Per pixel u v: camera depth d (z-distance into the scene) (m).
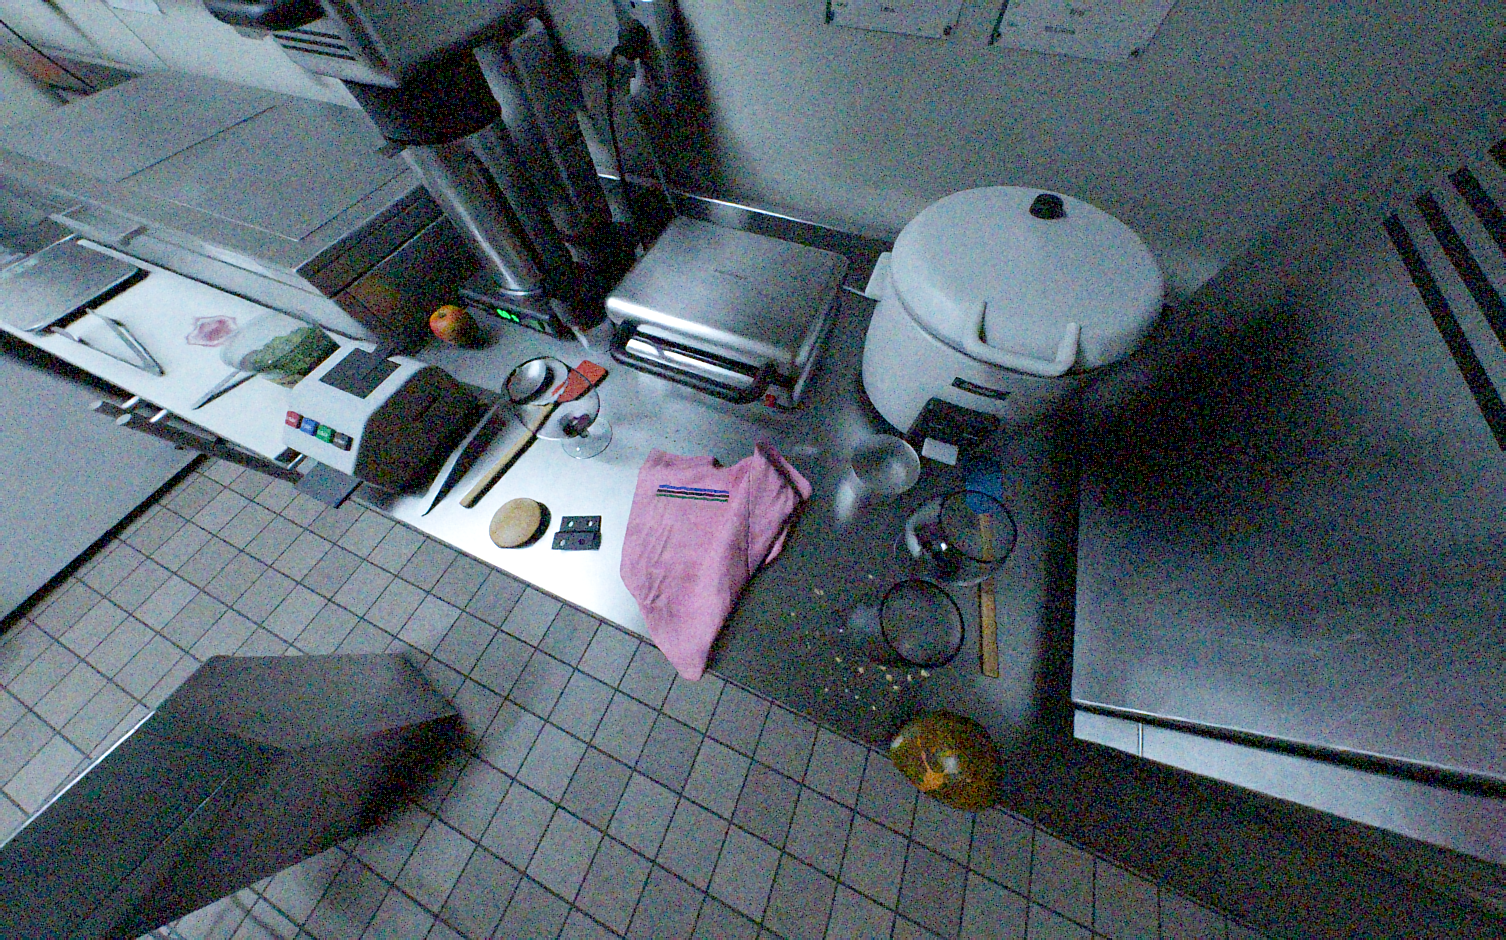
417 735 1.041
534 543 0.469
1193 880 0.327
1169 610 0.300
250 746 0.704
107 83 1.015
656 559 0.453
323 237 0.510
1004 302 0.331
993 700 0.390
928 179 0.527
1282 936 0.312
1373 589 0.198
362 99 0.384
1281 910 0.318
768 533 0.440
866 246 0.609
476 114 0.421
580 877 0.983
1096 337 0.317
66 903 0.598
